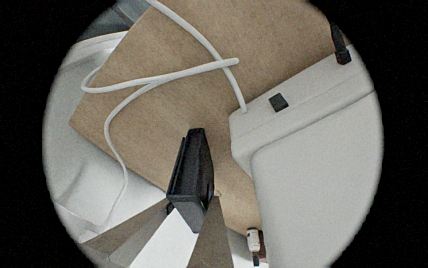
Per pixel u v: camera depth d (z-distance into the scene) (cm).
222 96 18.0
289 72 15.8
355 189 5.8
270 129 11.9
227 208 36.8
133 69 16.1
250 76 16.3
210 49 14.1
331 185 6.6
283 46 14.1
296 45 14.0
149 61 15.5
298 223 6.5
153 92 17.9
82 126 21.5
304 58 14.7
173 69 16.1
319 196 6.7
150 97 18.3
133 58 15.3
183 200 13.2
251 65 15.6
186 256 30.3
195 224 17.0
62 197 17.7
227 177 28.4
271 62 15.3
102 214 21.5
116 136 22.6
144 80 14.8
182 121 20.5
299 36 13.4
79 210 19.0
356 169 6.3
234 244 46.4
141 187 29.9
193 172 16.0
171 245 28.9
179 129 21.4
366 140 6.6
